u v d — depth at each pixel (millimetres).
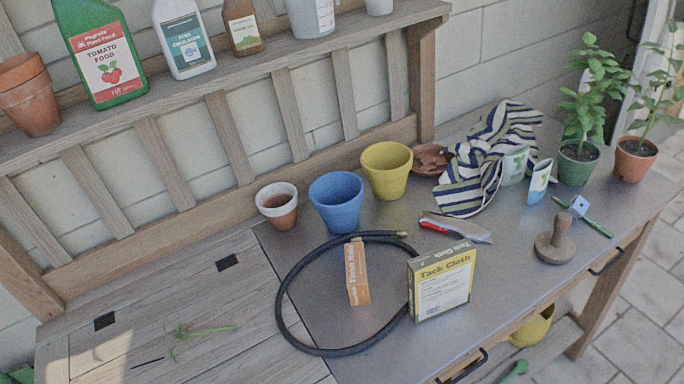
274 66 708
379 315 765
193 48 668
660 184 917
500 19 1166
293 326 772
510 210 928
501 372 1274
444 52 1129
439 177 1057
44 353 789
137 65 637
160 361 748
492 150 1074
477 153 1071
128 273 944
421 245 885
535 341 1300
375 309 776
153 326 815
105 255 886
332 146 1063
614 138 1148
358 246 815
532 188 899
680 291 1592
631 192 912
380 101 1110
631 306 1593
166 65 748
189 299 858
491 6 1122
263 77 906
